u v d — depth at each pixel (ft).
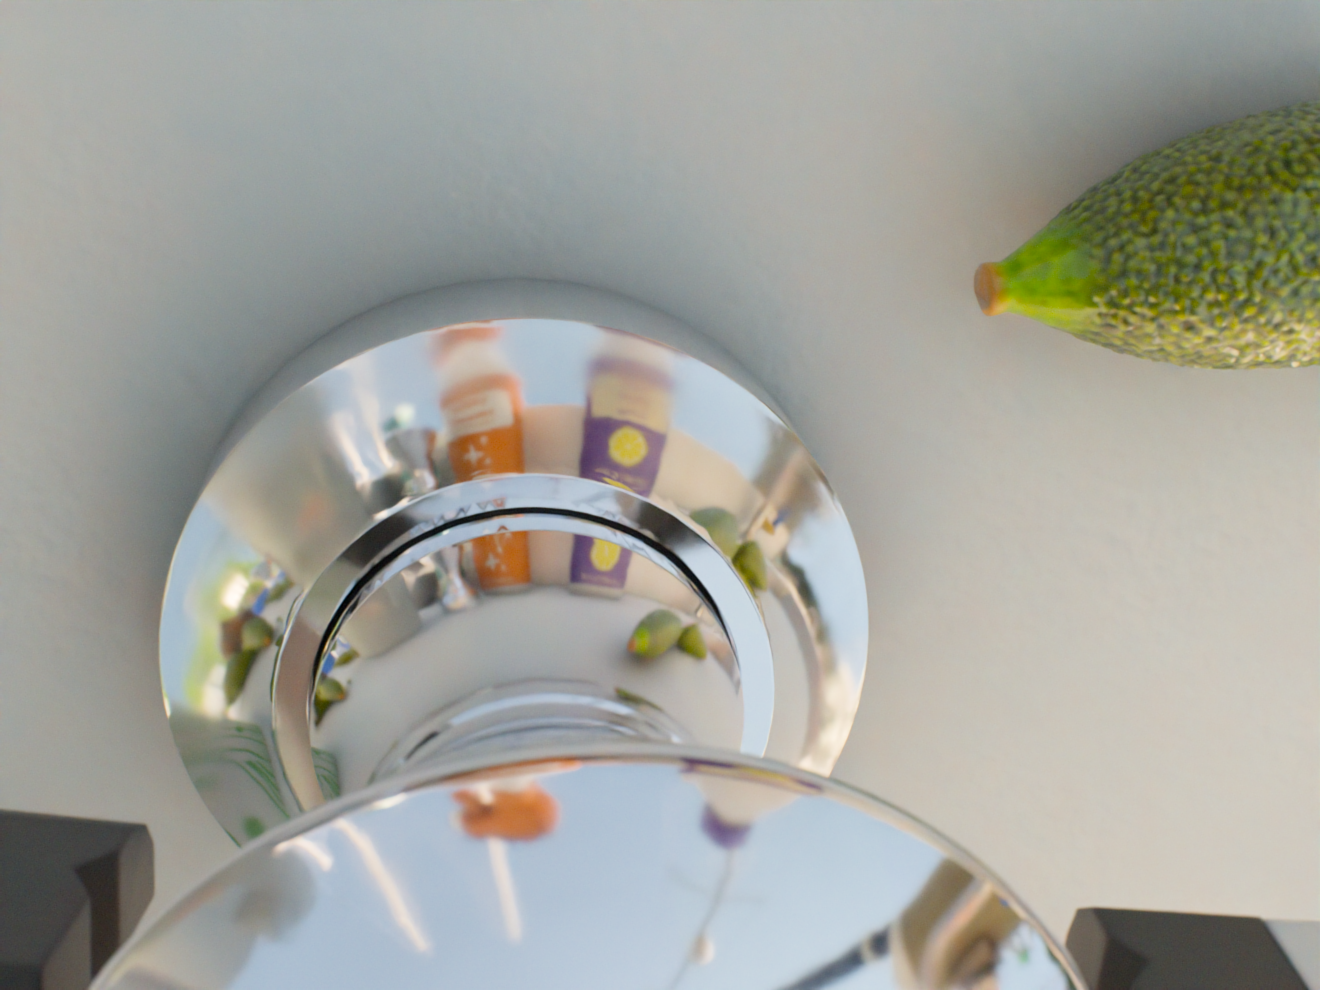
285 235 0.430
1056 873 0.528
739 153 0.436
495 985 0.206
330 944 0.209
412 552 0.384
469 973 0.206
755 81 0.430
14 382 0.434
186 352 0.437
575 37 0.421
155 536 0.454
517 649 0.355
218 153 0.421
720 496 0.405
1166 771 0.520
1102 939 0.284
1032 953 0.231
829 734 0.446
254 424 0.403
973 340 0.462
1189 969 0.272
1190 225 0.395
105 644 0.463
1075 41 0.437
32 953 0.248
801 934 0.213
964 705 0.503
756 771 0.219
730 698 0.394
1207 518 0.491
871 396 0.465
